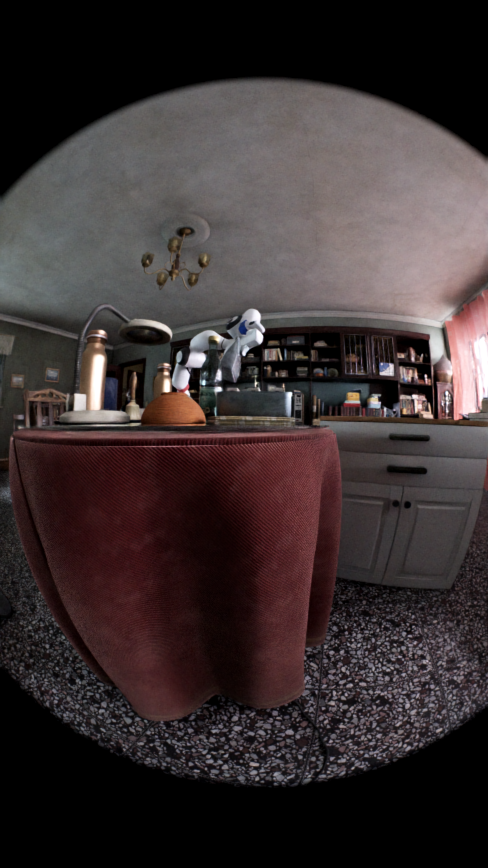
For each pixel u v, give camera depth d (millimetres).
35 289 1263
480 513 1146
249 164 672
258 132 363
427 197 589
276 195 999
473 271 1138
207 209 1120
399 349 2833
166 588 213
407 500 711
